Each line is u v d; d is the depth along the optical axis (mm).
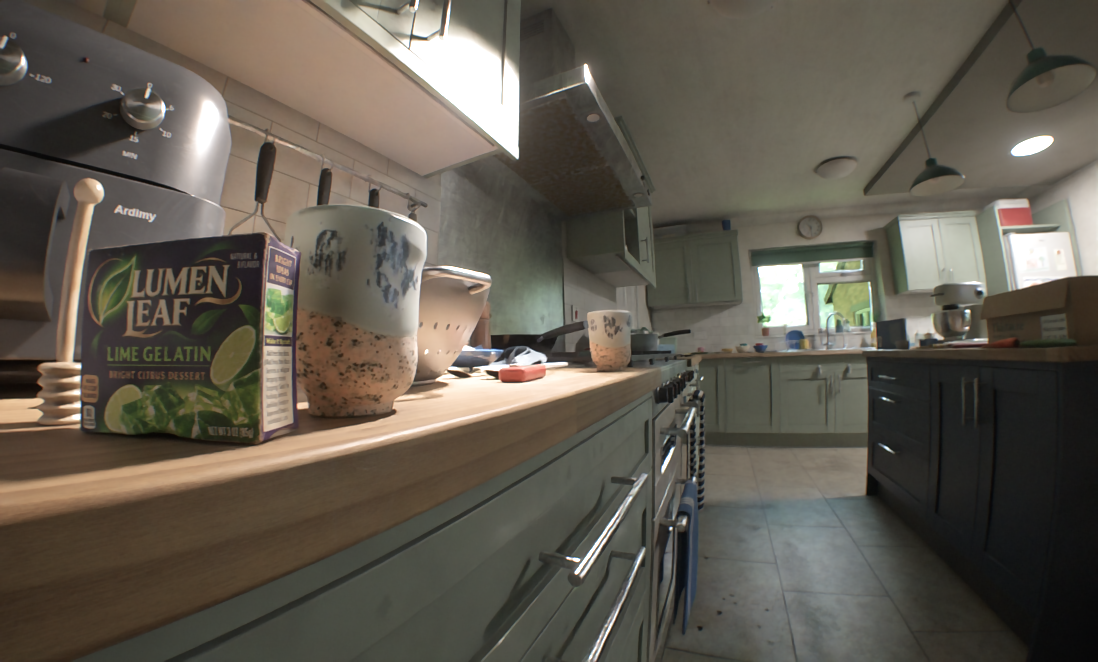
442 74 583
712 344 3844
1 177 98
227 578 70
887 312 3060
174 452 82
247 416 100
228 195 506
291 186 614
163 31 355
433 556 166
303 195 638
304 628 102
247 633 85
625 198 1577
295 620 100
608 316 580
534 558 273
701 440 1190
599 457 407
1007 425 746
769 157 2447
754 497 2015
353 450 112
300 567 89
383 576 137
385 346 162
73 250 100
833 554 1281
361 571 130
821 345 3251
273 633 92
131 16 312
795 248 3546
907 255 2761
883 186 2573
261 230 563
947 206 2790
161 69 200
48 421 88
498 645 206
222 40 407
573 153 1199
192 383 96
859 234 3214
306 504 94
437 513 172
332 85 561
